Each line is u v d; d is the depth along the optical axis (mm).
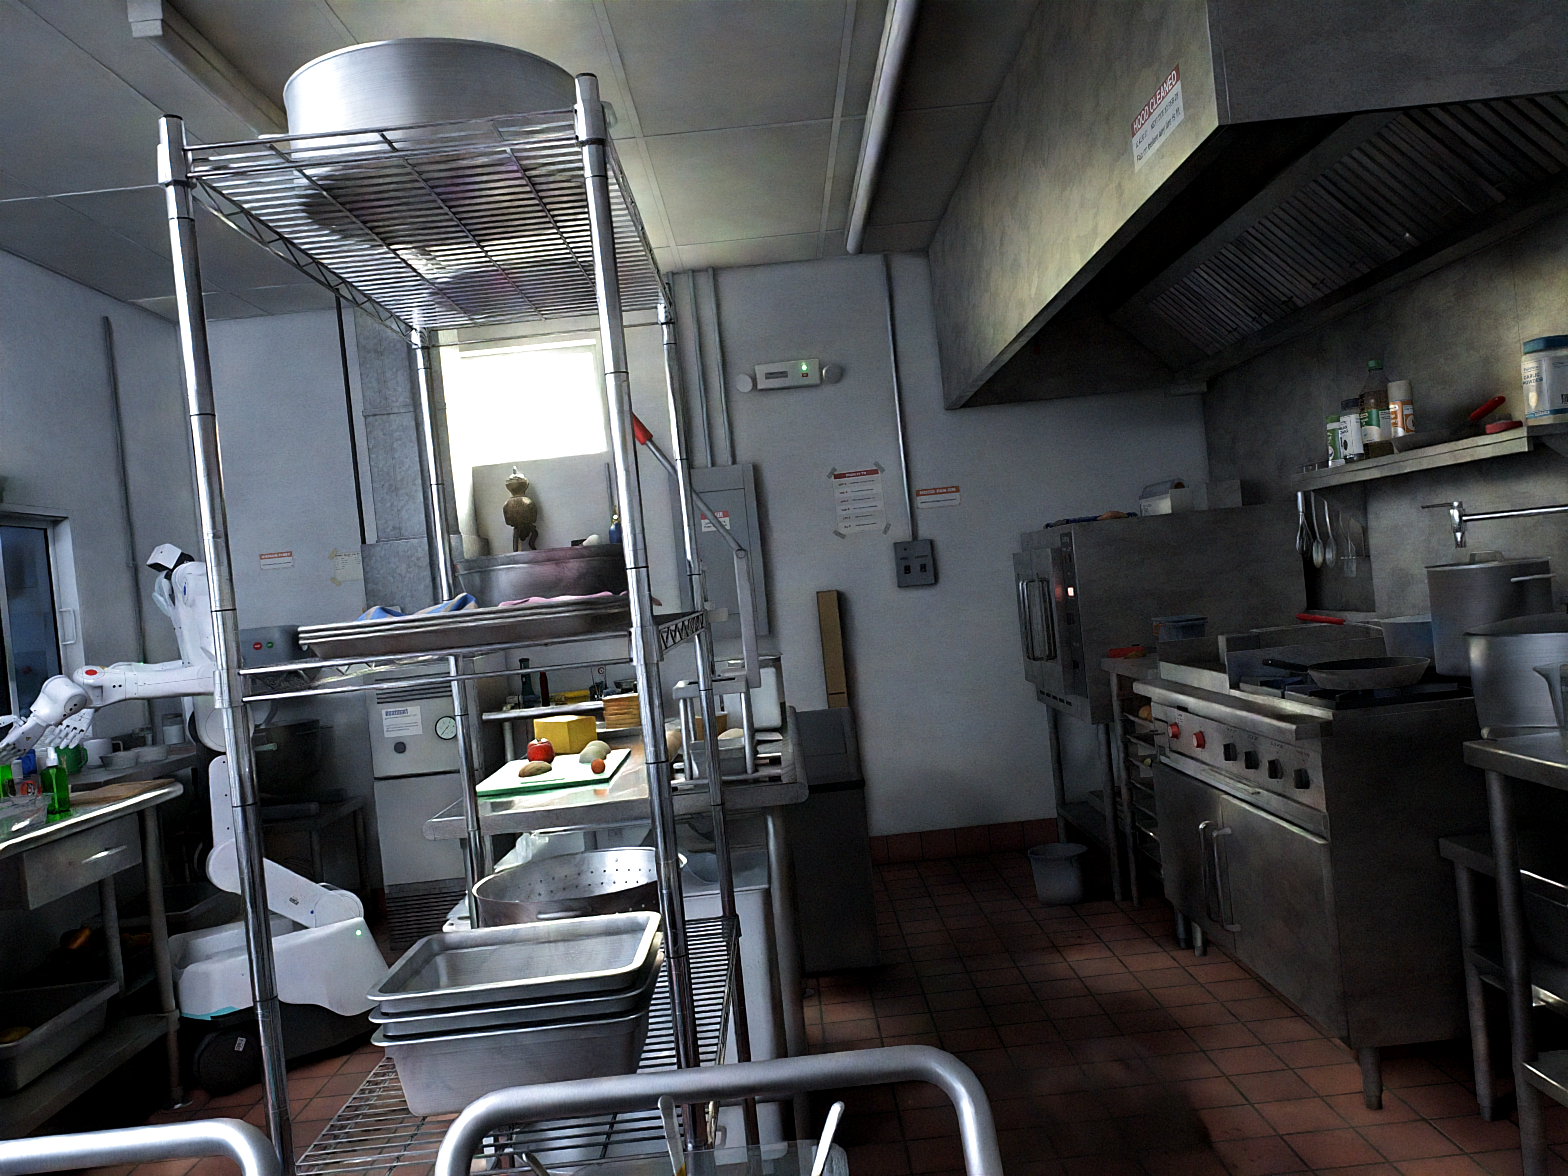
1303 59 2068
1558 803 2679
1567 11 2071
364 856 5374
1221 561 4494
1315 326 4246
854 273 5448
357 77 1366
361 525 5117
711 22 3070
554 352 5539
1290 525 4495
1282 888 2917
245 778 1274
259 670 1270
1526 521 3068
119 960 3643
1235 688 3276
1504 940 2080
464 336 5435
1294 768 2819
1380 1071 2717
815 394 5451
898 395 5418
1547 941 2462
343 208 1482
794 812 4007
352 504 5437
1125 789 4428
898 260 5450
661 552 5451
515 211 1583
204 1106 3441
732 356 5446
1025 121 3410
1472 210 3151
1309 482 3760
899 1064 890
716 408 5448
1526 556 3083
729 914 2161
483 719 4851
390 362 5063
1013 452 5462
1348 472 3502
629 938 1639
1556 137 2702
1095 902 4543
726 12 3025
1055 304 3403
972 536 5463
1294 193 3578
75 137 3363
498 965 1636
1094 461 5465
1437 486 3459
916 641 5465
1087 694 4506
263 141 1265
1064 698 4893
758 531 5354
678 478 2157
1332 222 3587
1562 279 2966
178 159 1263
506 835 5121
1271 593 4497
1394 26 2069
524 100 1416
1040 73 3195
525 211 1585
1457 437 3146
